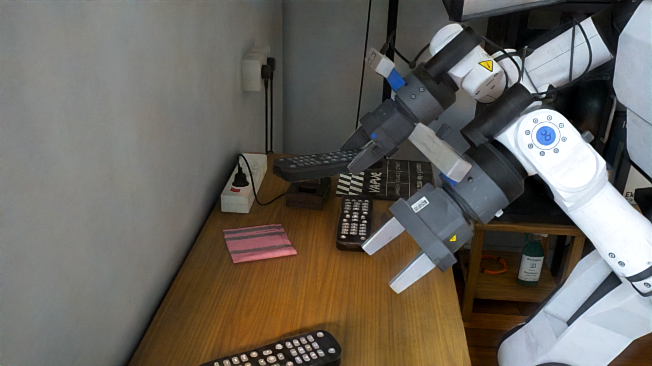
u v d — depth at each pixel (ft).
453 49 3.028
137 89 2.723
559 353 3.550
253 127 5.588
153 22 2.872
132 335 2.843
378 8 6.907
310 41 7.132
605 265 3.632
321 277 3.362
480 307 7.472
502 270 7.474
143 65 2.777
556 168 2.312
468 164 2.211
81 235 2.260
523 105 2.458
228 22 4.370
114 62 2.460
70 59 2.097
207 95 3.917
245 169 4.371
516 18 5.683
